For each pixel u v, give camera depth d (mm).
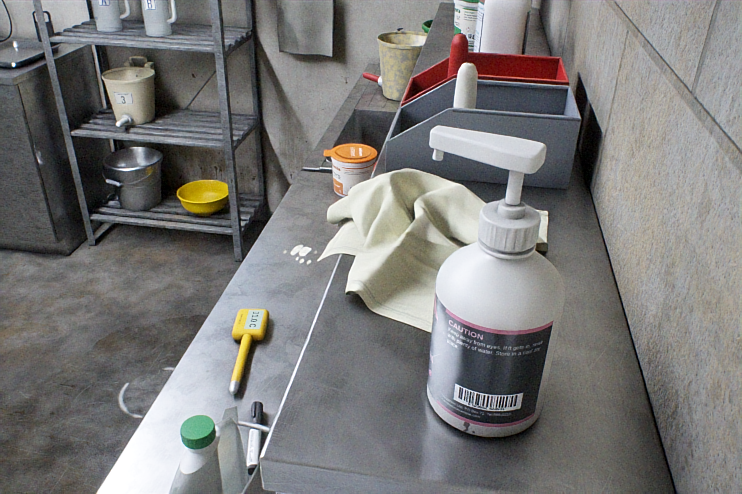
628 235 533
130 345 2623
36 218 3022
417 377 445
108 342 2636
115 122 3094
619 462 386
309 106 3165
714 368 337
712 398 335
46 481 2050
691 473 352
